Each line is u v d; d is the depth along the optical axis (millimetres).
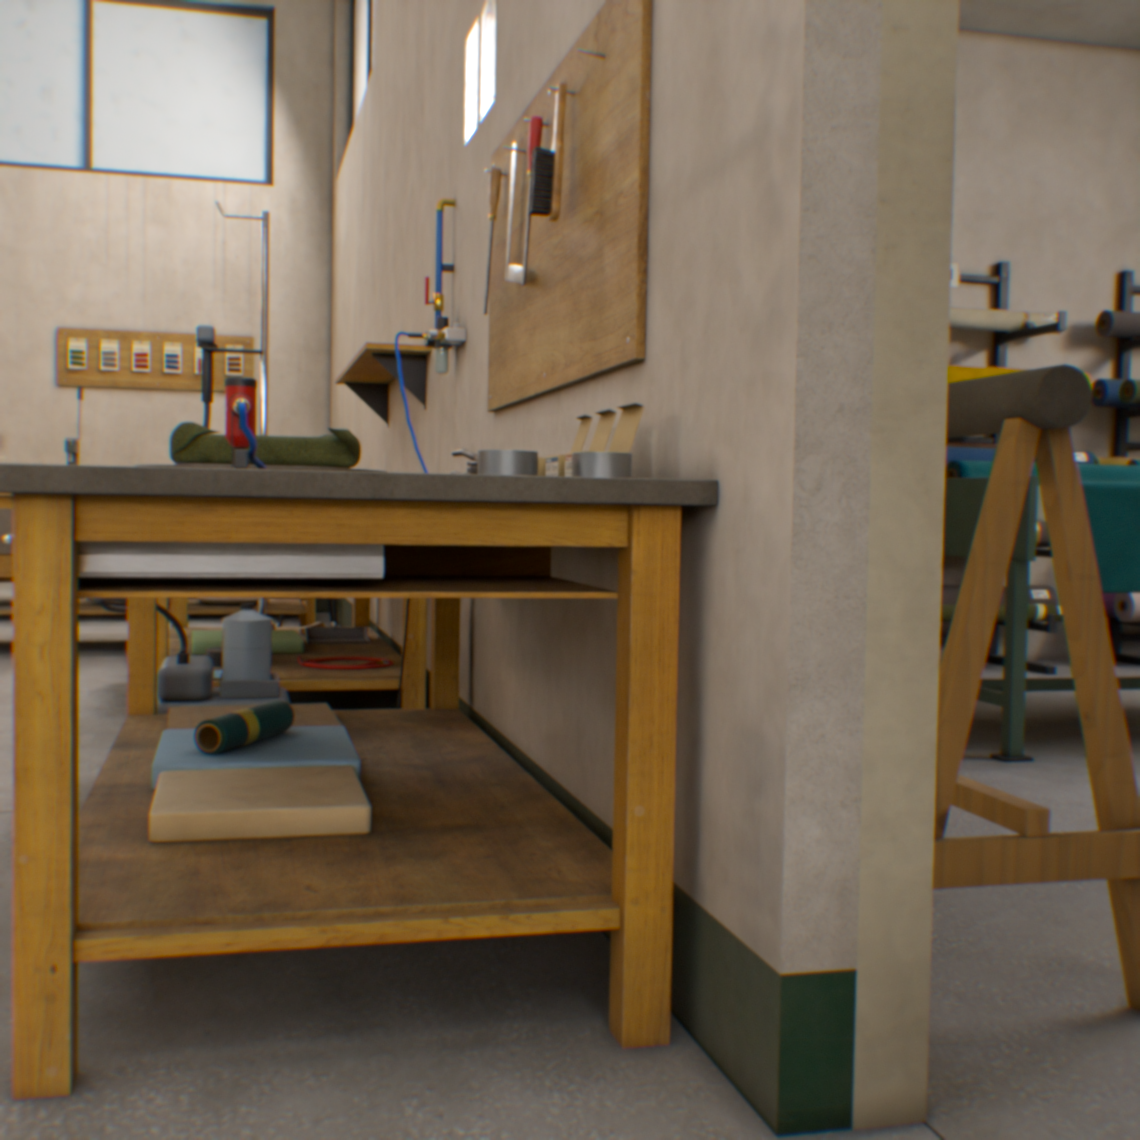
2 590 6640
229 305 9025
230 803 2253
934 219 1617
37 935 1680
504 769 2840
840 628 1612
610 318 2300
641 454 2180
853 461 1606
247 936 1763
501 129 3352
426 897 1904
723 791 1805
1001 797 2031
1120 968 2249
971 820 3319
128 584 1902
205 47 9016
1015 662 4118
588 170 2450
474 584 2052
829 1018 1632
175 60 8973
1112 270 7018
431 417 4508
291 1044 1872
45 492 1623
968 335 6832
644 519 1849
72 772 1688
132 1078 1753
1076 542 1967
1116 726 1998
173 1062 1805
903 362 1616
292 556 1821
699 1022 1891
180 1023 1940
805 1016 1624
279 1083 1746
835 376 1595
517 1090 1738
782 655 1615
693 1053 1866
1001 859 1940
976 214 6812
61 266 8758
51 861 1681
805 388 1587
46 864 1679
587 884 1984
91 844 2163
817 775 1613
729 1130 1636
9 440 8729
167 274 8920
